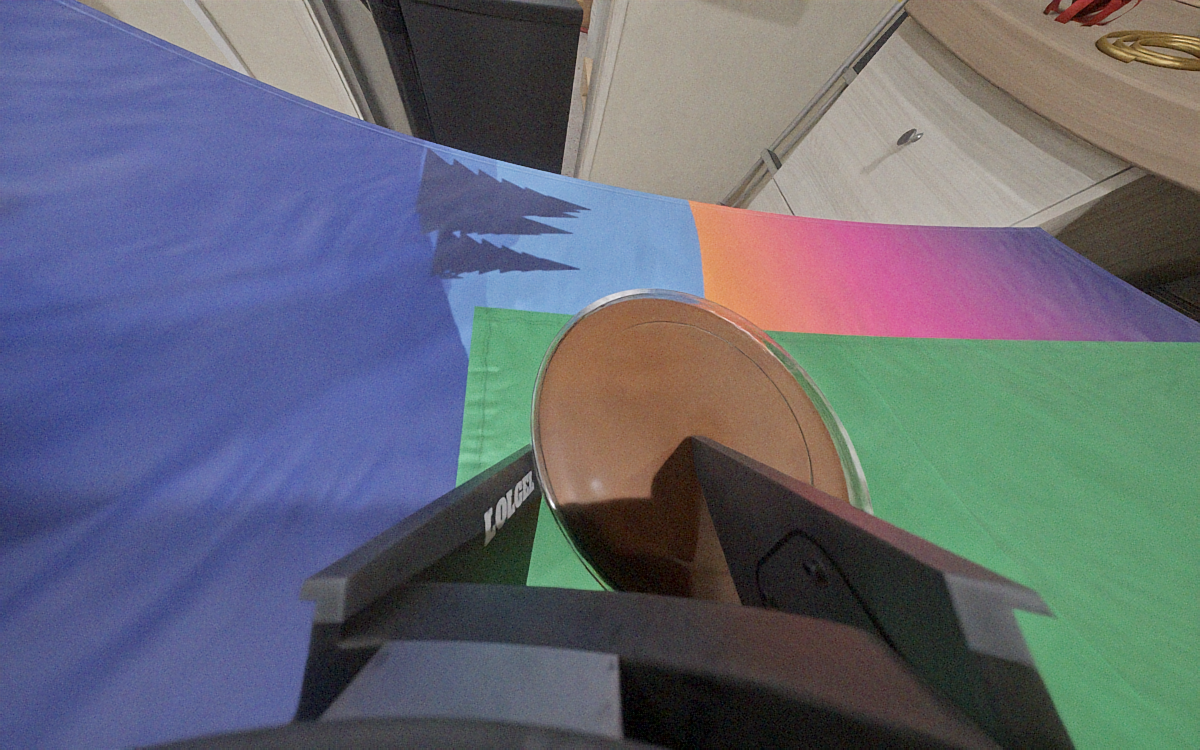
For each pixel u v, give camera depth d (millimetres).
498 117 1044
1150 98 468
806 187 813
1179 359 345
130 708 113
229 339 162
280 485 139
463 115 985
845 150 742
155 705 113
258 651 119
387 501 144
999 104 568
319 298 182
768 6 1114
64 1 229
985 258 394
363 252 204
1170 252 636
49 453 134
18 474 131
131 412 142
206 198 194
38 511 127
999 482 239
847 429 233
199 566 126
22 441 135
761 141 1448
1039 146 531
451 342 189
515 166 287
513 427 173
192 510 132
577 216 277
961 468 238
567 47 1021
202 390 150
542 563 146
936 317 326
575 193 292
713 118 1337
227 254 182
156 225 180
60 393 142
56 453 134
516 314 210
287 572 128
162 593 122
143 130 204
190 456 139
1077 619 203
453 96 938
